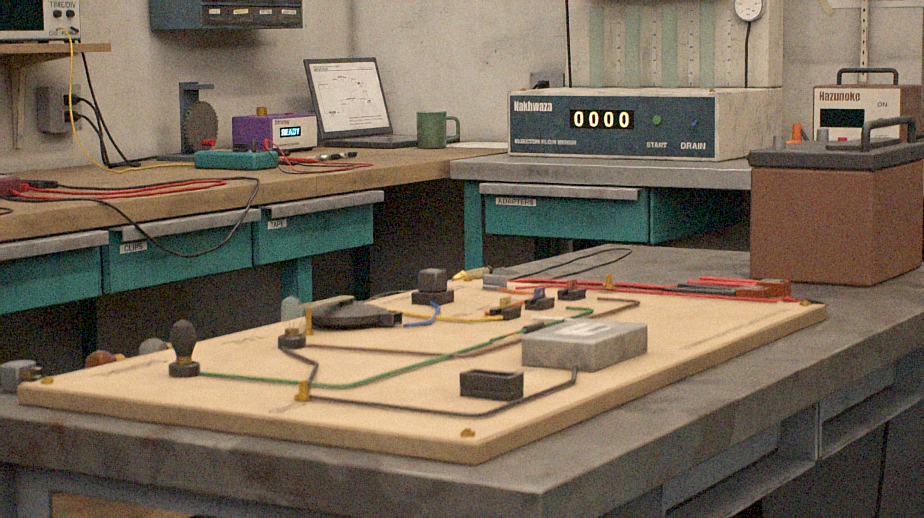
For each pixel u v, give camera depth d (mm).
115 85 4273
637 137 4101
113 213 3232
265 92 4781
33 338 4084
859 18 4326
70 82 3818
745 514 4367
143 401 1549
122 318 4342
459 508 1338
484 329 1902
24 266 3063
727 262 2571
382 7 5050
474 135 4940
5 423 1584
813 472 2782
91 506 3500
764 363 1784
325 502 1405
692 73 4334
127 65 4305
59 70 4108
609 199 3982
